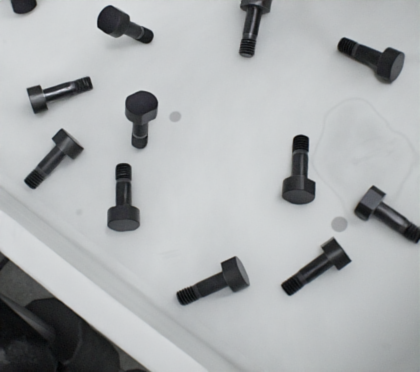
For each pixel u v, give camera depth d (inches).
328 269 21.25
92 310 9.16
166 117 23.38
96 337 28.88
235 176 22.49
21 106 24.19
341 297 20.95
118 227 22.18
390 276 20.93
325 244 20.81
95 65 24.28
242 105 23.16
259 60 23.55
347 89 22.85
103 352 29.31
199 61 23.82
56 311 27.06
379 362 20.23
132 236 22.34
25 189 23.27
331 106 22.76
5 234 9.62
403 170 21.83
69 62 24.44
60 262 9.40
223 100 23.30
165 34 24.28
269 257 21.59
